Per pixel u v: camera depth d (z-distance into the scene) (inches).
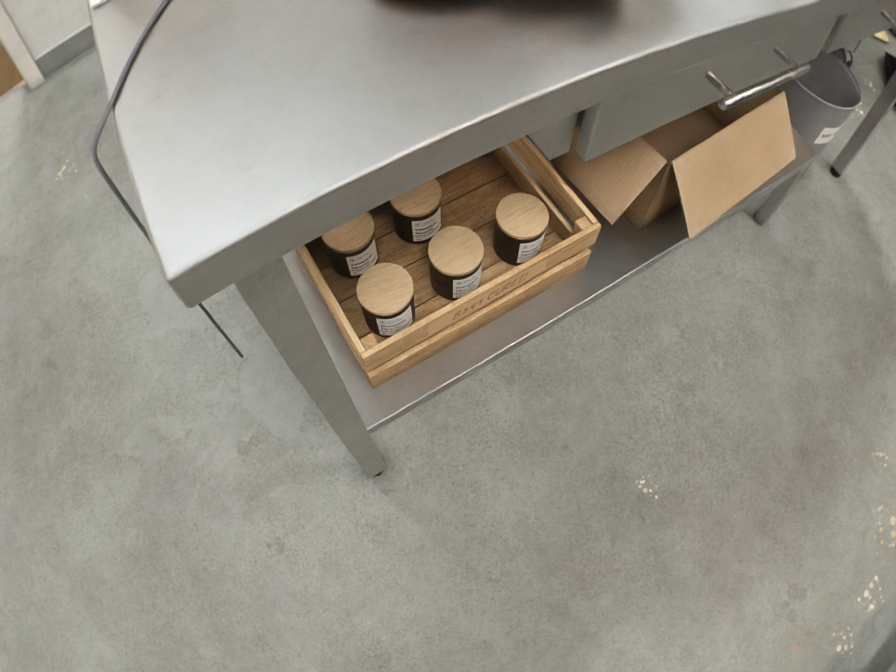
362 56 15.09
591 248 40.51
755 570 42.34
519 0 16.17
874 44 70.51
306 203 13.26
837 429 46.90
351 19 15.77
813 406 47.81
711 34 16.15
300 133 14.00
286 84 14.71
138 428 46.71
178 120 14.31
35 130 61.03
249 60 15.15
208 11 16.24
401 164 14.00
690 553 43.17
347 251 35.75
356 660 40.03
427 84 14.64
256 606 41.41
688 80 20.55
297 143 13.88
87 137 59.87
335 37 15.45
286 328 19.75
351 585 42.37
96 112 61.48
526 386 48.66
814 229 55.29
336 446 46.61
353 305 38.24
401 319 35.54
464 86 14.62
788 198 56.73
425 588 42.39
